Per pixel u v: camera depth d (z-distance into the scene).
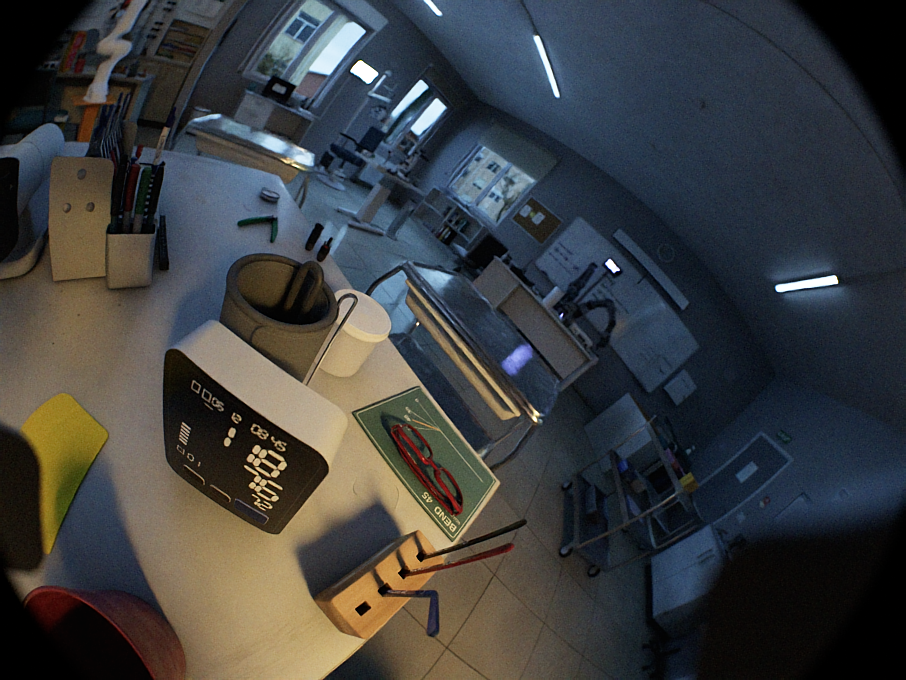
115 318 0.152
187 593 0.083
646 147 2.173
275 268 0.197
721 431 3.021
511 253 4.741
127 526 0.079
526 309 3.003
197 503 0.137
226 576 0.115
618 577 1.482
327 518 0.209
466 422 1.131
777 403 2.065
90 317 0.125
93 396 0.104
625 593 1.366
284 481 0.131
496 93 3.746
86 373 0.105
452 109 4.565
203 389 0.105
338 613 0.121
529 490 1.683
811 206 0.586
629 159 2.721
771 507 1.197
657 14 0.516
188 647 0.051
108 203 0.112
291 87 2.453
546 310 2.757
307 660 0.099
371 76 3.000
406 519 0.260
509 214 4.664
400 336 1.267
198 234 0.310
